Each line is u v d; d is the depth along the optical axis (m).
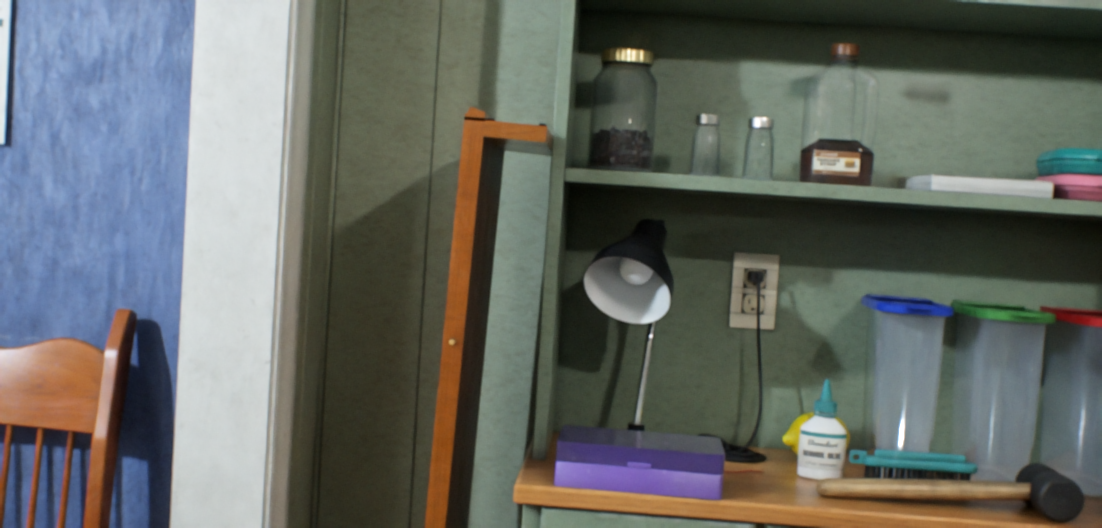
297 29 1.626
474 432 1.779
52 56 1.930
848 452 1.865
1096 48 1.816
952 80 1.830
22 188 1.943
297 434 1.816
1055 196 1.661
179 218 1.931
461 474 1.656
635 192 1.865
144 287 1.939
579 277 1.876
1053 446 1.746
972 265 1.841
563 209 1.694
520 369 1.911
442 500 1.522
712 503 1.487
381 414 1.927
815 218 1.851
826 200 1.712
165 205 1.931
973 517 1.483
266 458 1.650
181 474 1.652
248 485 1.647
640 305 1.714
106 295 1.943
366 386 1.926
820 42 1.838
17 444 1.963
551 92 1.888
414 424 1.925
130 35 1.921
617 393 1.881
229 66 1.622
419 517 1.931
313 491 1.939
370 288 1.919
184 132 1.924
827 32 1.837
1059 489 1.480
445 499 1.522
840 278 1.853
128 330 1.887
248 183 1.628
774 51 1.843
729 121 1.852
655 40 1.852
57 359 1.897
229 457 1.647
